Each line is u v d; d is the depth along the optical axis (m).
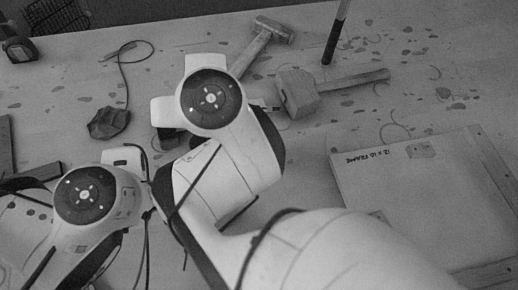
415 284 0.171
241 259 0.251
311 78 0.959
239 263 0.250
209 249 0.286
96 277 0.441
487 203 0.760
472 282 0.644
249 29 1.055
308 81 0.876
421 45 1.057
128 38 1.009
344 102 0.919
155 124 0.551
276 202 0.758
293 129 0.864
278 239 0.240
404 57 1.024
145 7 2.376
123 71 0.939
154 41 1.007
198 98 0.357
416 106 0.924
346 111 0.903
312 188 0.780
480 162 0.818
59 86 0.901
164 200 0.377
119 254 0.681
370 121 0.890
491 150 0.810
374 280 0.177
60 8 1.264
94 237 0.389
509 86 0.983
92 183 0.380
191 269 0.673
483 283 0.644
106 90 0.901
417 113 0.912
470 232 0.722
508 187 0.758
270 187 0.776
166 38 1.016
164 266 0.674
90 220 0.367
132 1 2.405
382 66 0.999
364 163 0.801
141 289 0.649
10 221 0.389
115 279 0.656
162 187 0.388
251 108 0.413
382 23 1.104
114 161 0.527
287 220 0.254
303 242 0.222
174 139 0.783
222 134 0.366
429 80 0.979
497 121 0.911
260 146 0.393
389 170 0.794
